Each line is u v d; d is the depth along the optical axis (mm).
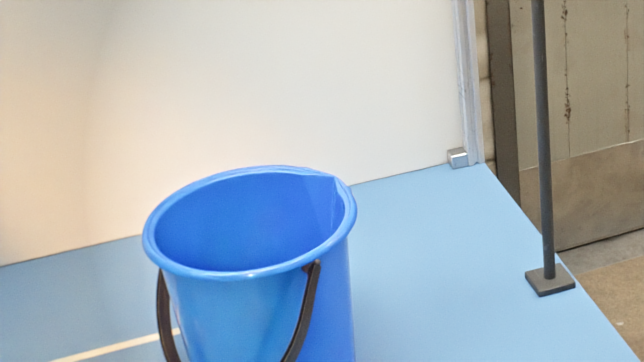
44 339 1953
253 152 2208
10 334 1968
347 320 1762
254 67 2142
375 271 2069
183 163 2170
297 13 2128
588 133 3229
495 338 1904
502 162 2969
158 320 1815
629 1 3110
